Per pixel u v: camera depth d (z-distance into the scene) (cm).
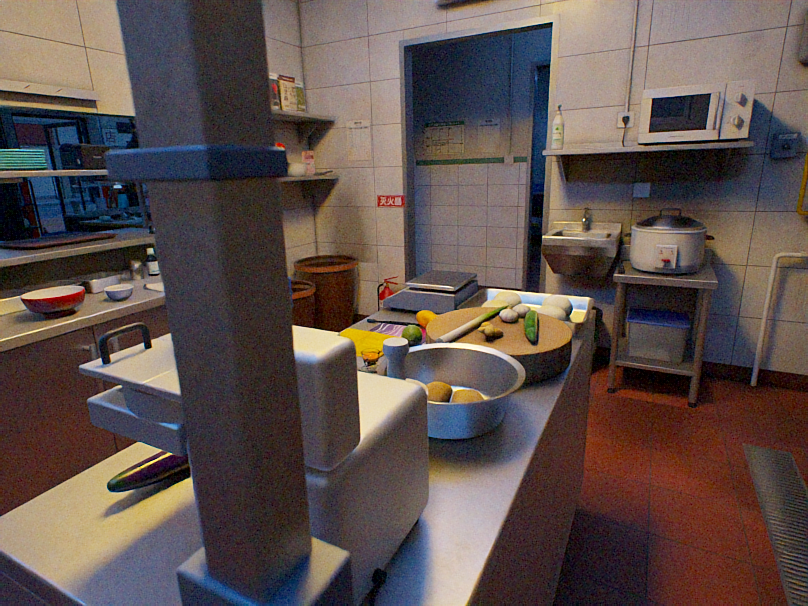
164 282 26.1
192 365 26.7
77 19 231.4
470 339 120.1
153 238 254.2
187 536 69.1
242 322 25.3
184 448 57.6
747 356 281.5
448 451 87.3
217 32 22.3
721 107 228.7
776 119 250.3
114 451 194.6
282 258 27.6
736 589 150.7
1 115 762.6
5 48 207.9
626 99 277.2
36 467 170.0
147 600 59.1
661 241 249.3
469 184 469.5
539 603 110.6
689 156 271.3
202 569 31.9
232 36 23.0
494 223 467.2
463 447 88.4
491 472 81.0
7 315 182.4
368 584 55.3
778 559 161.4
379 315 168.0
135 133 568.8
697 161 270.0
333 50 358.3
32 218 812.1
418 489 65.9
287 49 357.3
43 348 168.1
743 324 278.6
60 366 173.5
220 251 23.7
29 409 166.2
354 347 48.0
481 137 452.8
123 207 642.5
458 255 492.9
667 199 281.0
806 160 243.0
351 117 364.7
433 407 86.8
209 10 21.8
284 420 29.1
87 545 68.2
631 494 193.6
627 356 277.5
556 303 156.9
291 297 303.6
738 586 151.7
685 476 203.6
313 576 31.1
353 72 355.0
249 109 24.4
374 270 388.3
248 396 26.2
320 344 46.3
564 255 281.7
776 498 189.6
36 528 71.9
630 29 269.9
